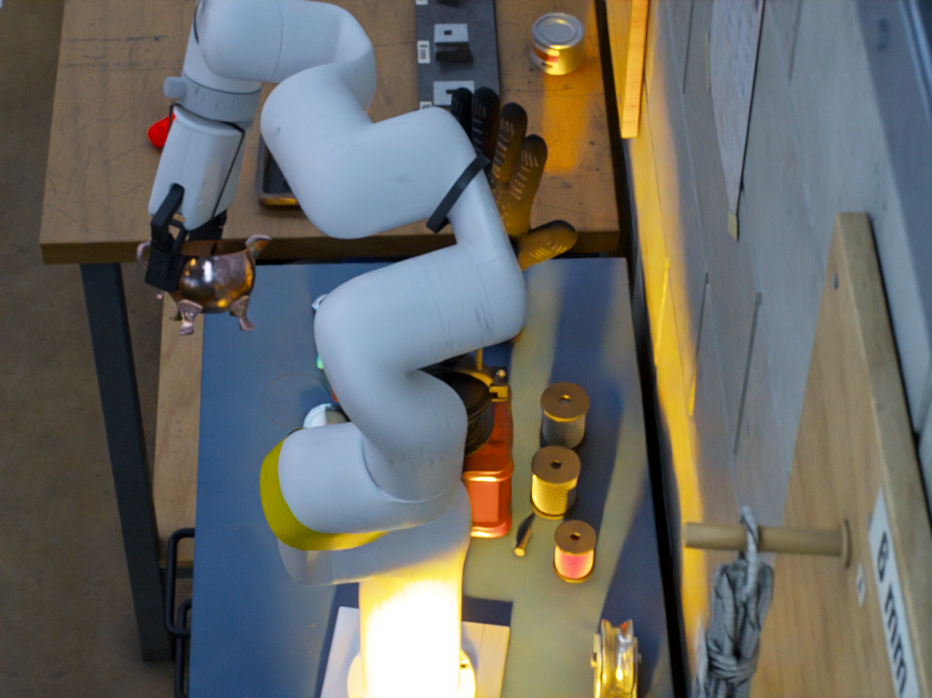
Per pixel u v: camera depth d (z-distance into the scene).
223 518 2.546
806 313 1.727
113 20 3.097
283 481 2.057
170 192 2.255
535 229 2.560
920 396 1.360
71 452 3.794
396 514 2.061
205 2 2.178
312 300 2.745
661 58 2.575
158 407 3.542
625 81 2.757
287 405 2.646
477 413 2.431
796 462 1.646
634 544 2.527
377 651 2.285
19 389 3.877
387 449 1.961
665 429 2.623
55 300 4.001
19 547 3.674
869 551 1.399
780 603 1.726
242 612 2.469
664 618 2.467
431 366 2.421
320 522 2.055
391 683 2.312
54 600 3.612
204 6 2.176
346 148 1.937
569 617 2.467
